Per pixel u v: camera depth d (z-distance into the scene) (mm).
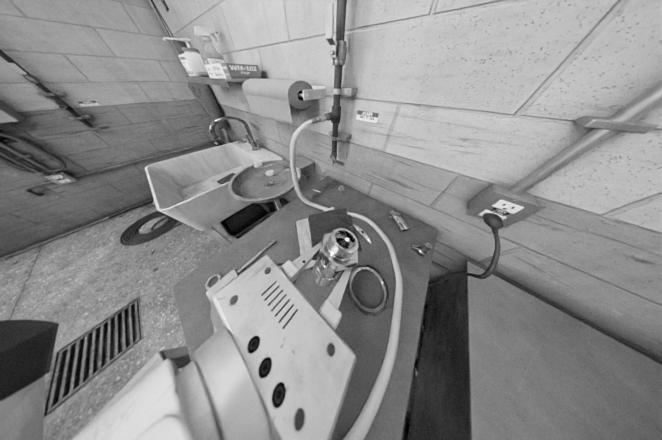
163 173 937
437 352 356
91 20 899
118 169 1244
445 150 356
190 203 650
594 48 188
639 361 264
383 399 233
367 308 317
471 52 252
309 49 441
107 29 948
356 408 226
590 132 210
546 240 326
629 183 224
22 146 906
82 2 858
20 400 84
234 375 80
